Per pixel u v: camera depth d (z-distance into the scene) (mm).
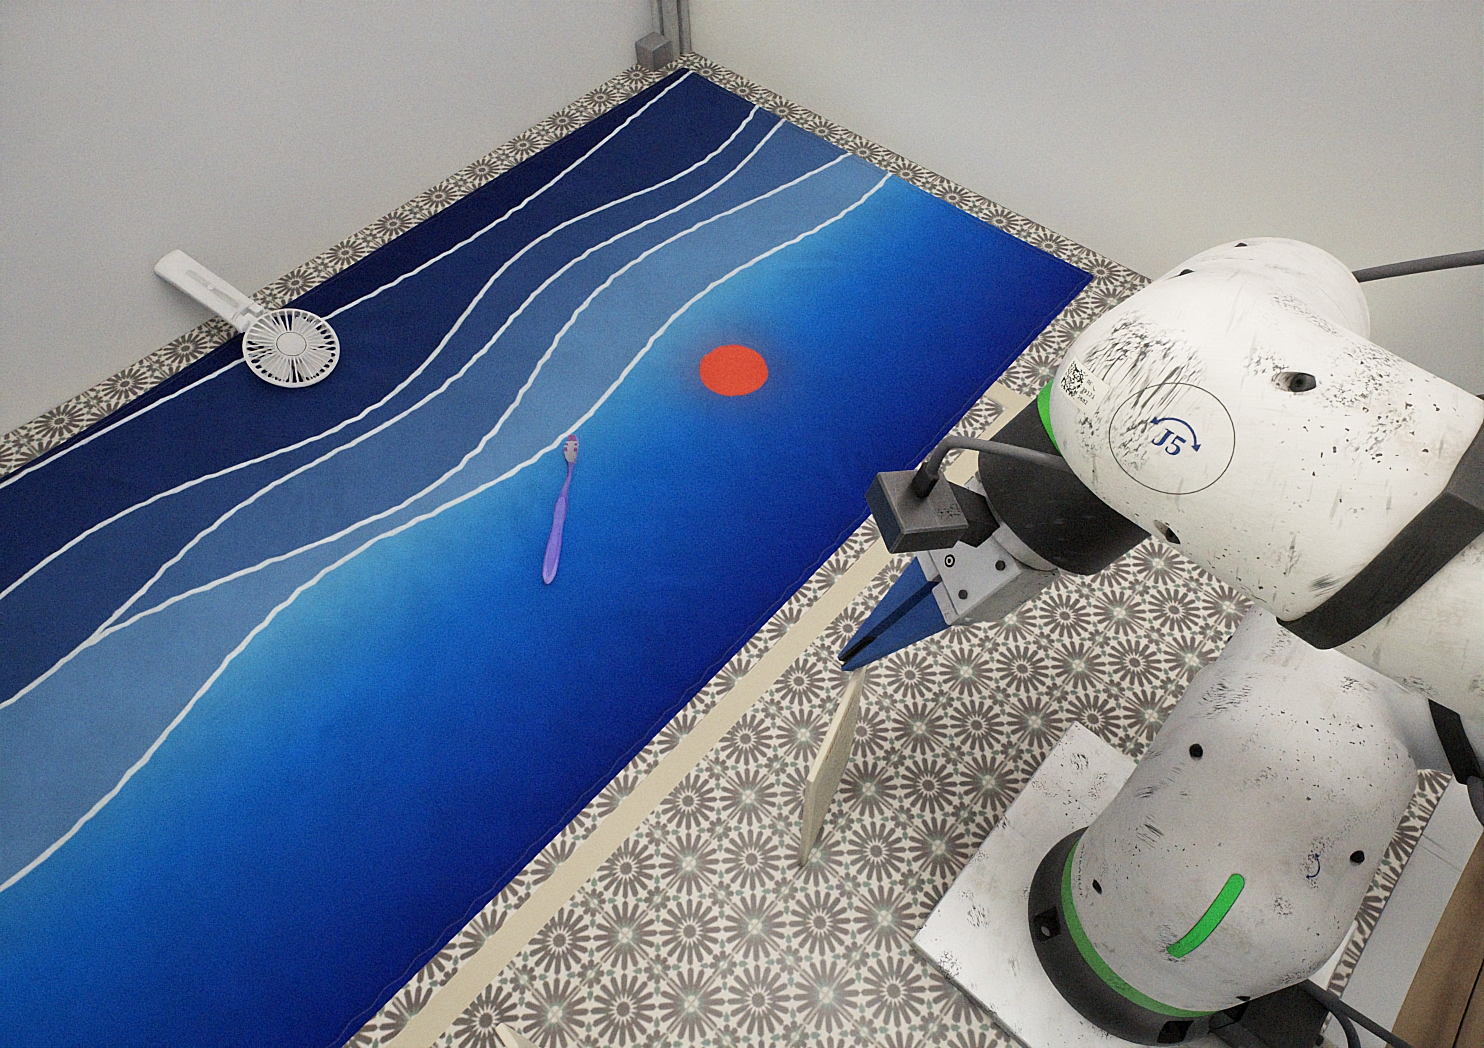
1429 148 936
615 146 1393
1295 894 562
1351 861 589
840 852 836
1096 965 699
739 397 1125
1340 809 589
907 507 539
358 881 830
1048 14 1094
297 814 863
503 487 1058
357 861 839
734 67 1484
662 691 920
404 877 831
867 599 973
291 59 1111
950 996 773
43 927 821
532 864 835
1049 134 1188
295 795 873
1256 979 572
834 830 846
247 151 1130
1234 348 357
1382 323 1063
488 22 1273
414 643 954
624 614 967
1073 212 1235
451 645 952
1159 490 376
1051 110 1166
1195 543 382
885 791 864
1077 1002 742
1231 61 997
